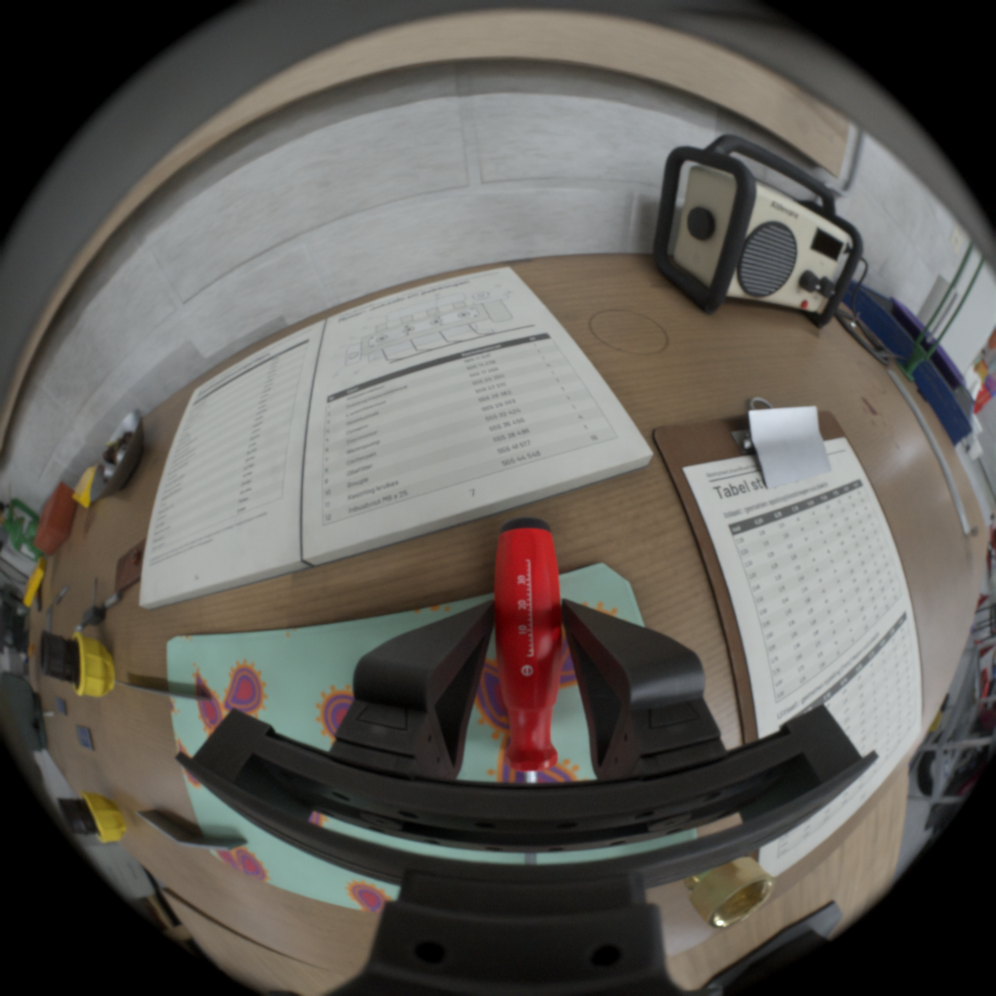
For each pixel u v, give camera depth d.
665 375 0.218
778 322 0.266
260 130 0.102
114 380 0.223
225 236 0.186
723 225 0.191
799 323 0.270
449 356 0.223
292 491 0.177
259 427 0.211
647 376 0.218
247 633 0.142
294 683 0.129
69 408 0.179
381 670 0.064
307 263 0.266
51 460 0.194
